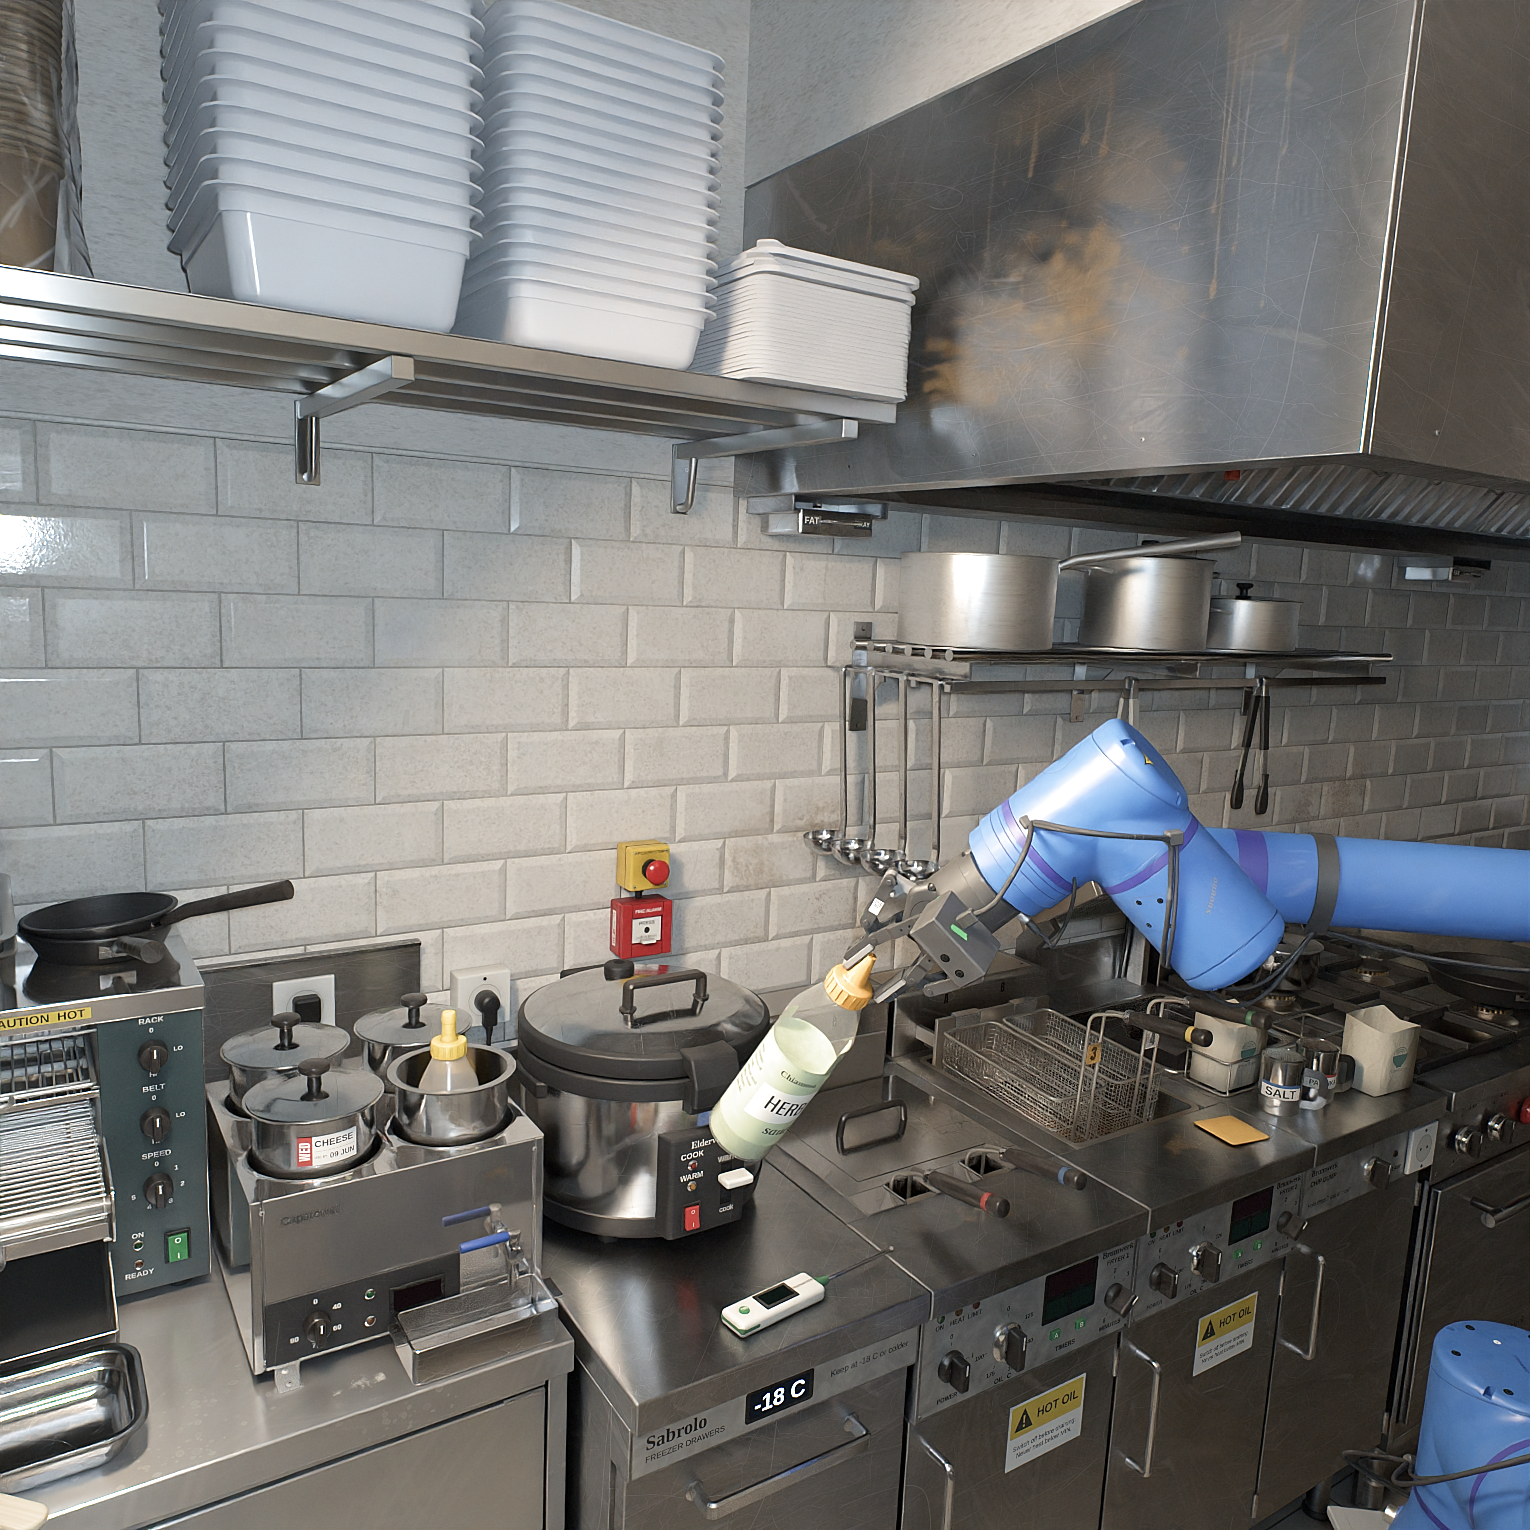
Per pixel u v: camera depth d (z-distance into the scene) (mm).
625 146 1264
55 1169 1303
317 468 1550
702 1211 1490
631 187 1275
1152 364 1228
